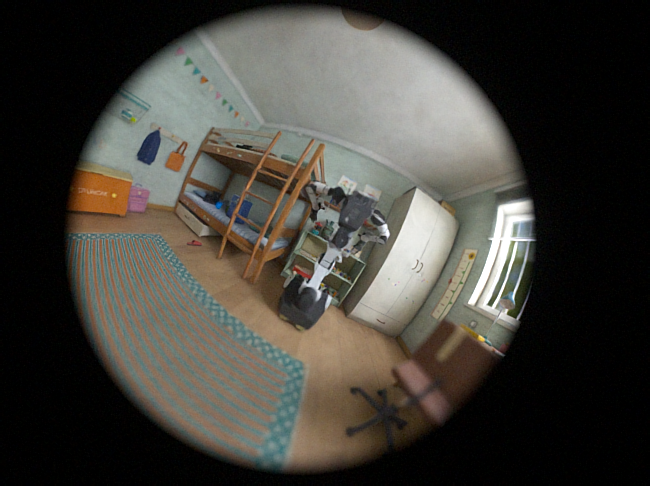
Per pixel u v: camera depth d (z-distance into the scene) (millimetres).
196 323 509
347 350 845
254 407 267
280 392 377
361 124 1286
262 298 1078
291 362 579
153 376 160
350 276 1759
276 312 992
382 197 1758
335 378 549
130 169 687
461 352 154
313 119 1609
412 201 1180
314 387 458
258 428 185
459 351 162
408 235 1208
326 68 688
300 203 2051
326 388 466
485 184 607
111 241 407
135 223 749
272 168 1139
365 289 1383
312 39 397
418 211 1166
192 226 1408
